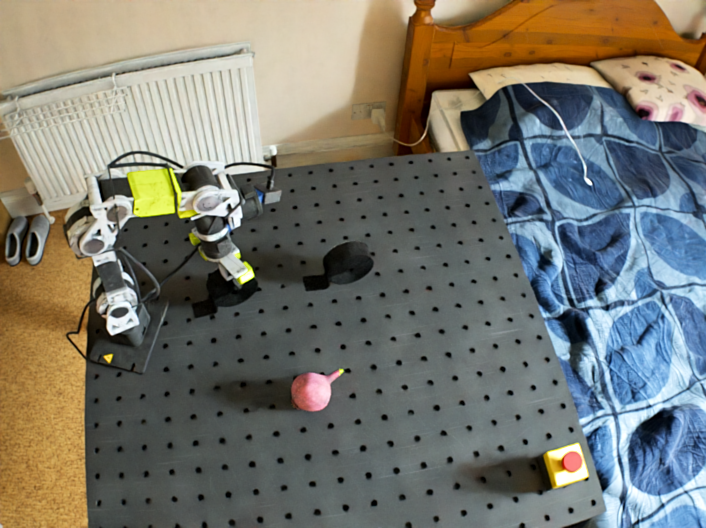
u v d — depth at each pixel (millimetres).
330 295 1146
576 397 1337
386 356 1073
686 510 1154
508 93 1865
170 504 881
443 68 2024
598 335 1444
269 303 1128
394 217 1272
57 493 1606
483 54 1990
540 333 1115
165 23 1734
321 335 1093
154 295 976
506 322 1127
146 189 801
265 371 1043
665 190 1779
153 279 919
